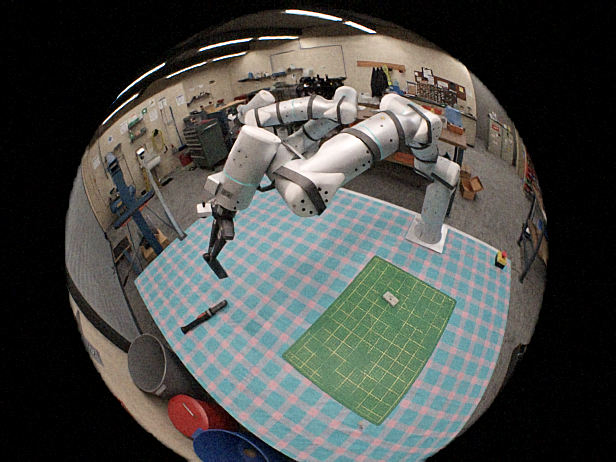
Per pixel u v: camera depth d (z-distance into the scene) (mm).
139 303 1861
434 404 504
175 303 952
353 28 3112
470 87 2564
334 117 745
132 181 3592
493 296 721
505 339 1060
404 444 416
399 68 3657
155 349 1155
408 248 1001
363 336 753
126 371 824
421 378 595
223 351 771
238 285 988
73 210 981
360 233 1110
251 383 676
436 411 479
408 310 789
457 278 838
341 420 549
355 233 1114
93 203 2744
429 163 705
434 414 472
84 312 670
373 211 1213
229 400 627
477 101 3280
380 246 1034
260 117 811
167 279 1068
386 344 715
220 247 578
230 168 456
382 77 4067
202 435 645
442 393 524
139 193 3884
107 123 3284
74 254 807
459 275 846
